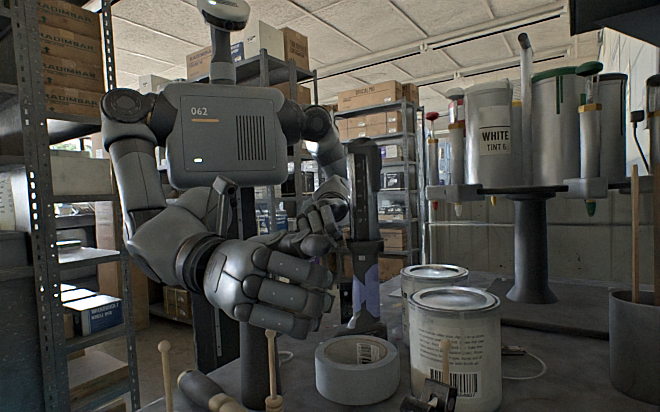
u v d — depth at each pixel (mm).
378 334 603
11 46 1419
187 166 831
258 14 3023
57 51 1456
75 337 1515
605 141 673
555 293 814
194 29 3245
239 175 878
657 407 419
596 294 793
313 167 4698
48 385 1366
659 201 430
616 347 453
